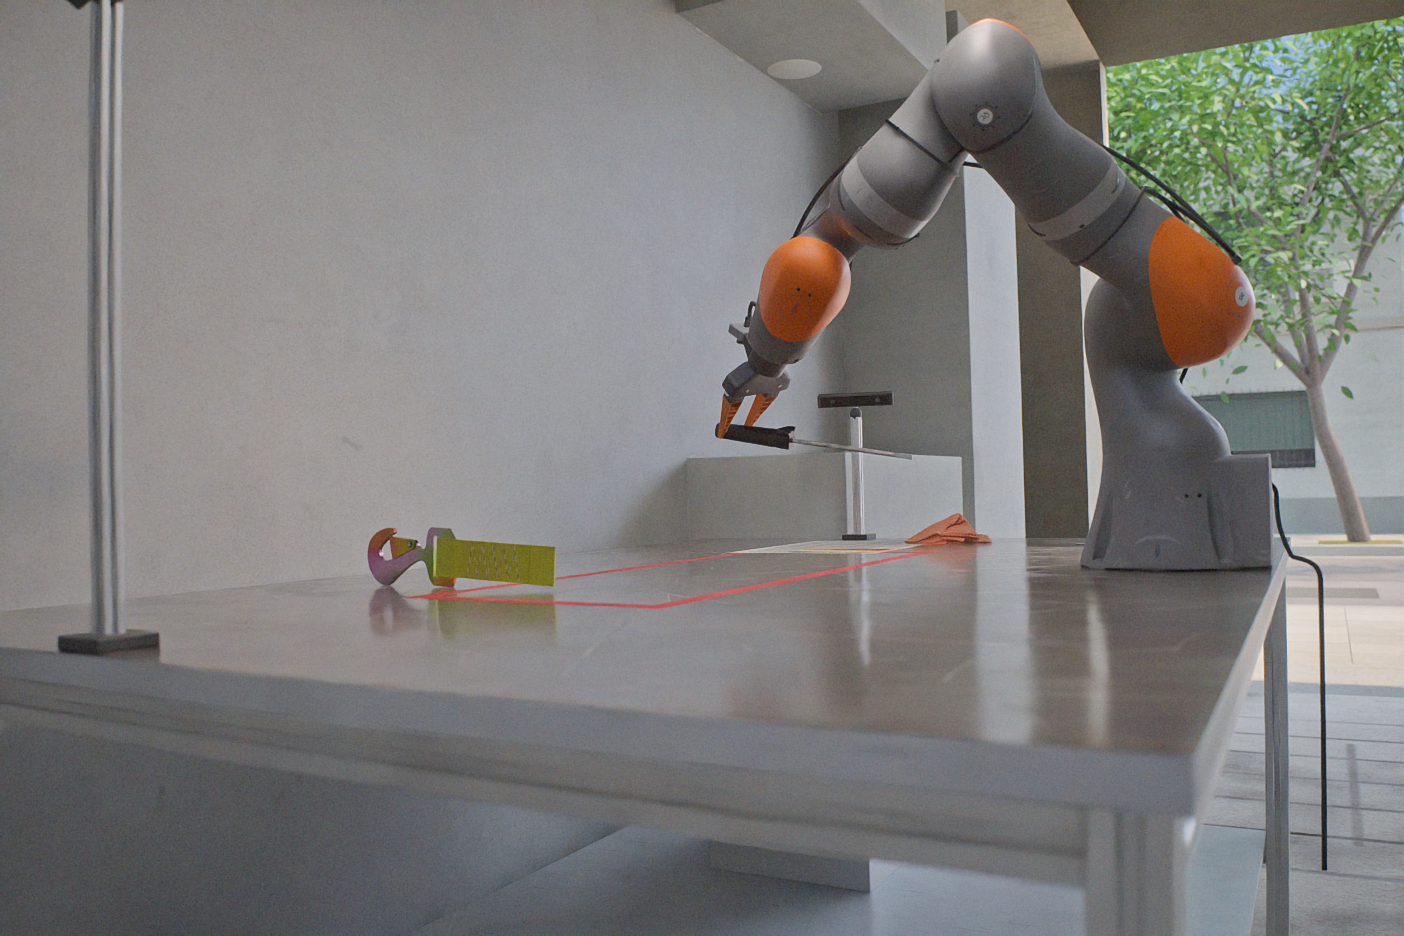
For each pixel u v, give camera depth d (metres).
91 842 1.514
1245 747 3.768
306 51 1.890
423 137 2.137
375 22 2.032
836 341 3.893
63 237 1.508
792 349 1.694
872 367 3.908
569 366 2.530
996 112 1.337
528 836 2.350
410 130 2.107
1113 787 0.510
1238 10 5.457
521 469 2.371
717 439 3.124
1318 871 2.552
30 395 1.463
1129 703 0.616
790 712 0.622
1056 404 5.909
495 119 2.326
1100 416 1.589
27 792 1.440
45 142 1.487
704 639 0.931
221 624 1.113
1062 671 0.727
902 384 3.854
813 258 1.591
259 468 1.788
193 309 1.688
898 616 1.056
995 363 4.010
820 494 2.784
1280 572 1.563
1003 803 0.545
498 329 2.318
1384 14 5.135
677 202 2.971
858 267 3.934
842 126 3.965
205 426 1.702
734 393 1.763
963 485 3.747
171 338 1.654
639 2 2.834
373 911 1.964
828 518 2.774
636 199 2.795
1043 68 5.779
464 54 2.246
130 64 1.600
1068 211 1.442
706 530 2.944
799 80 3.522
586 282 2.597
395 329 2.061
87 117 1.541
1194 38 5.561
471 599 1.324
